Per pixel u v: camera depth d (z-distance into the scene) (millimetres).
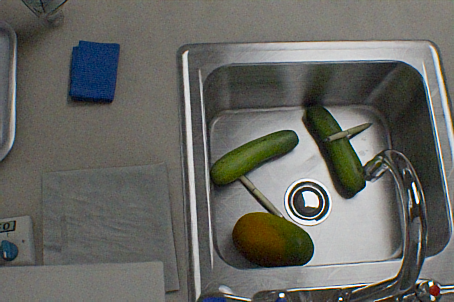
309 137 1090
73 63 940
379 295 682
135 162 905
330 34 989
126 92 940
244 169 1020
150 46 967
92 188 883
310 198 1053
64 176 883
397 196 1062
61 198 879
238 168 1013
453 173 919
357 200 1057
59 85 939
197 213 882
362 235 1037
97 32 971
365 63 979
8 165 894
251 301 768
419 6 1016
